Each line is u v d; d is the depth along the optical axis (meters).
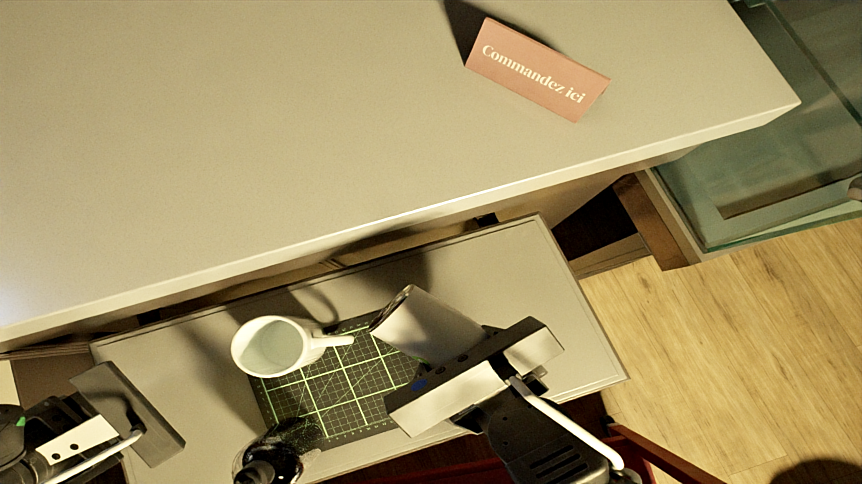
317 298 0.593
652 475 1.078
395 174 0.387
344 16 0.425
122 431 0.397
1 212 0.374
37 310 0.355
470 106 0.404
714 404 1.316
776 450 1.287
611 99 0.407
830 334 1.370
